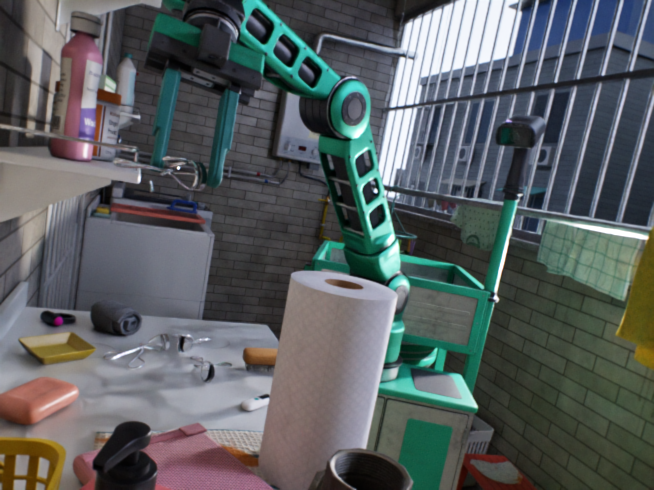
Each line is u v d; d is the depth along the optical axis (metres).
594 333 1.867
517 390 2.184
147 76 3.323
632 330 1.206
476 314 1.322
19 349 0.808
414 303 1.332
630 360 1.725
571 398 1.925
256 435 0.677
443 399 1.137
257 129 3.614
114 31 2.535
